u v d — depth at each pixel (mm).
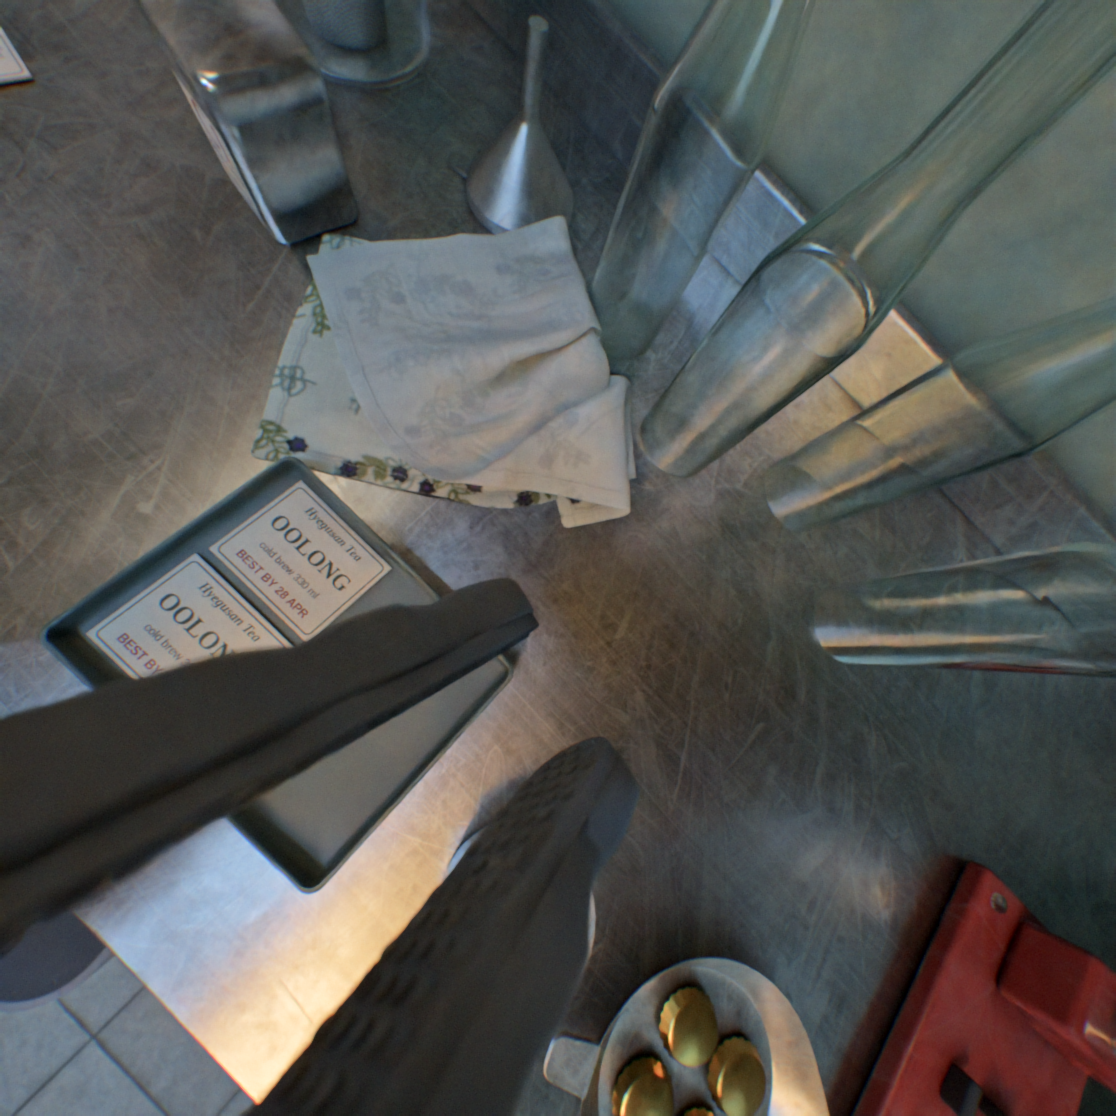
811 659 276
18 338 216
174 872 184
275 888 191
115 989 803
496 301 275
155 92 262
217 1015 178
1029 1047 237
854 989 237
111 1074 778
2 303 218
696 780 243
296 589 213
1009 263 237
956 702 293
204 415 227
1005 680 307
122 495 211
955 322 270
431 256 268
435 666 55
